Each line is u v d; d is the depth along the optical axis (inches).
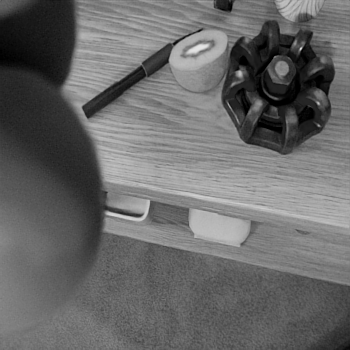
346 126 11.20
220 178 11.13
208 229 33.11
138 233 34.97
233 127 11.61
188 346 38.55
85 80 12.81
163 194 11.50
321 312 38.15
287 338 37.74
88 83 12.76
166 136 11.77
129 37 13.19
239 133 11.27
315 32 12.38
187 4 13.36
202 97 12.08
